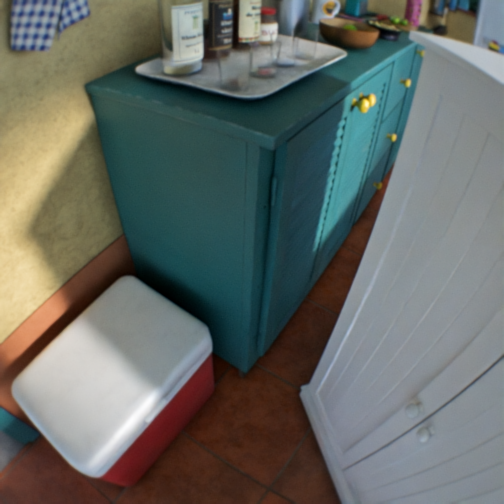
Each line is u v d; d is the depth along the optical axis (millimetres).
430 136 386
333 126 681
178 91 578
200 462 930
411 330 502
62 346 775
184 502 839
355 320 685
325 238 1059
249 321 851
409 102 1526
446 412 418
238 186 586
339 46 823
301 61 707
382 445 615
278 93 577
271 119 506
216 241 722
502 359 313
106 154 768
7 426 777
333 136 730
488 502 307
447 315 416
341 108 676
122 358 768
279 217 645
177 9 516
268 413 1046
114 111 652
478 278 352
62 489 811
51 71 552
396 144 1627
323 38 826
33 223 684
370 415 670
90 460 598
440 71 327
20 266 694
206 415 1036
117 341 797
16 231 650
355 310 666
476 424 360
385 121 1143
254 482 893
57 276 810
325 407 933
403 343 528
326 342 1222
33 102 553
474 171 330
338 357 796
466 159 337
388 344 574
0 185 571
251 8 659
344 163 876
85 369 741
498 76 253
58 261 795
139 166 719
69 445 613
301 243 865
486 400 338
